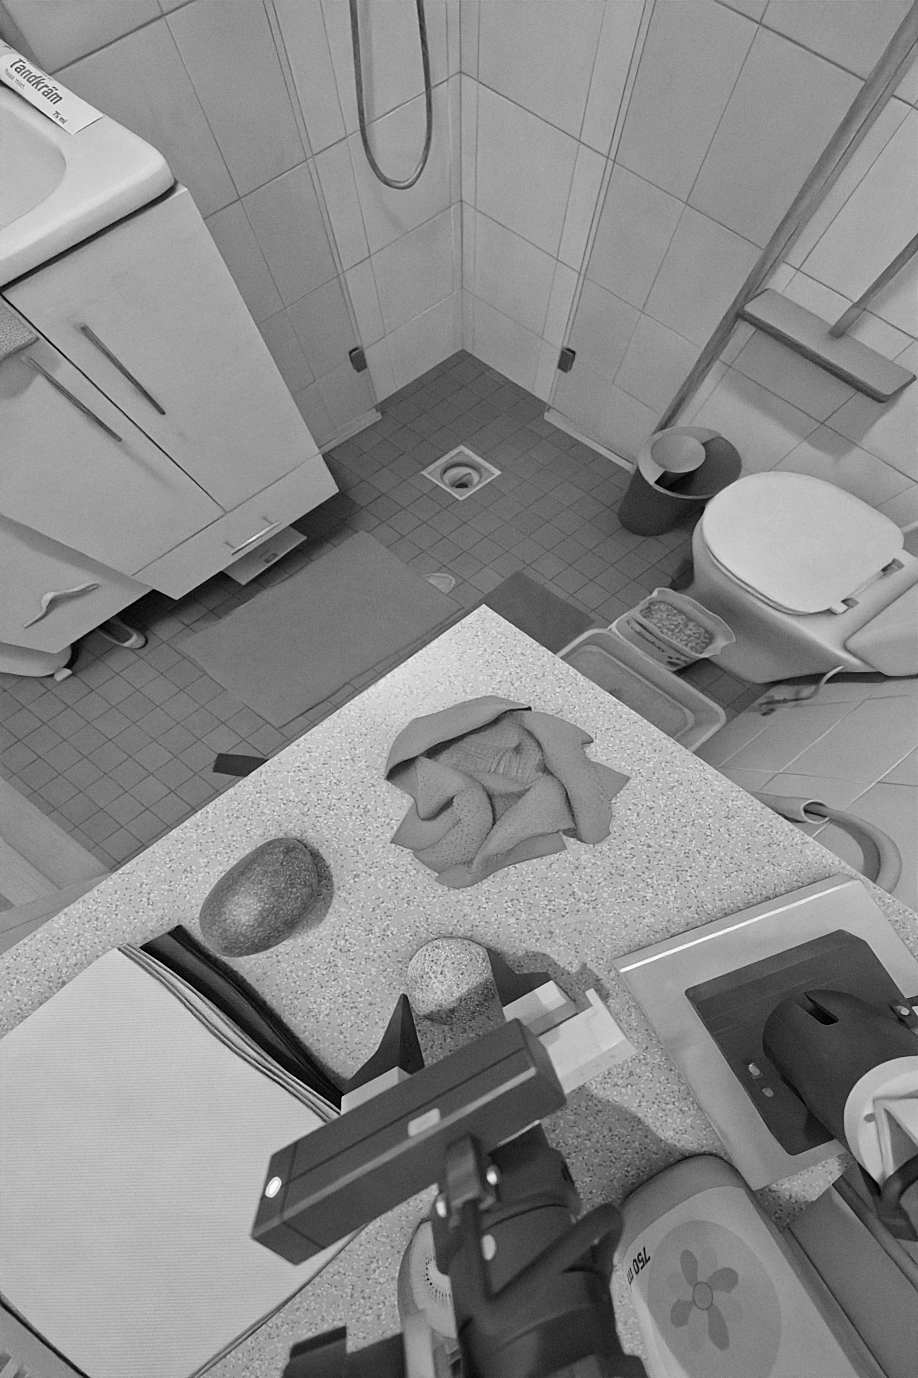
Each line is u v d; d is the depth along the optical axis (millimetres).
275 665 1255
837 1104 221
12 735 1227
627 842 325
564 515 1338
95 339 522
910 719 715
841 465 999
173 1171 251
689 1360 211
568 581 1305
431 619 1276
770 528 834
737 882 322
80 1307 242
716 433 1093
